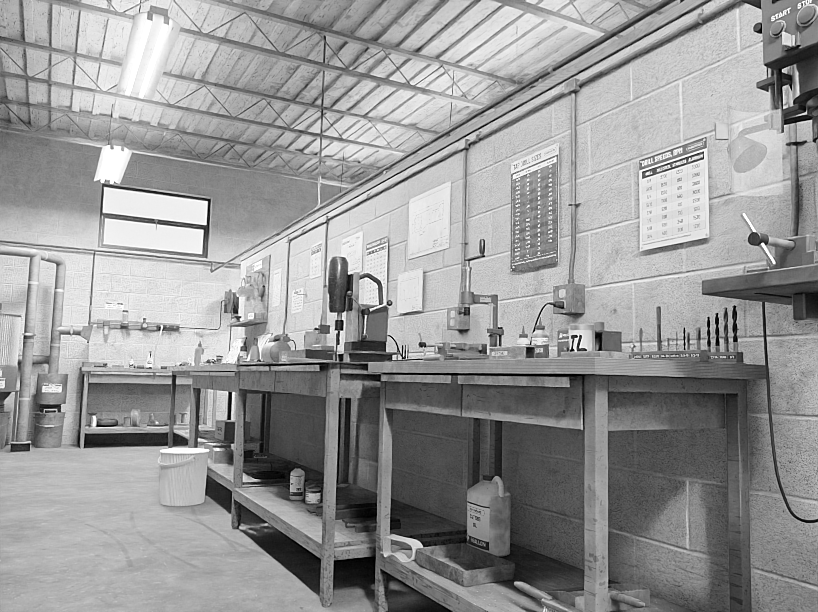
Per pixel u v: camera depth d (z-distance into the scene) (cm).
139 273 825.6
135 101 617.8
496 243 293.1
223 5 507.7
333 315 456.6
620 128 232.1
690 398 173.8
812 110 117.7
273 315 580.0
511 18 530.4
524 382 172.4
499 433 271.7
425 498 331.9
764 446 177.9
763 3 119.1
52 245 776.0
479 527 243.4
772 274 108.4
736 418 176.4
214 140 803.2
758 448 179.4
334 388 256.9
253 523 386.6
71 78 657.6
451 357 244.9
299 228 532.1
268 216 907.7
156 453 708.3
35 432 732.4
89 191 806.1
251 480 401.9
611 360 151.8
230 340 841.6
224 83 661.8
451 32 546.7
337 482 417.9
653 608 189.2
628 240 225.4
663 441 207.1
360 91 673.3
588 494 153.3
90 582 270.8
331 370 256.9
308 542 265.7
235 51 587.4
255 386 347.9
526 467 264.7
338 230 459.0
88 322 787.8
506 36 558.5
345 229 448.0
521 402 177.2
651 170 216.9
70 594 255.6
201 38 498.6
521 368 172.4
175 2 491.2
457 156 327.0
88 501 438.8
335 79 647.3
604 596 150.3
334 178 957.3
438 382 210.3
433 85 646.7
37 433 730.2
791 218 173.3
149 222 844.3
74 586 265.2
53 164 790.0
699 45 205.1
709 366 167.0
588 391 155.5
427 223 348.3
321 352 357.7
